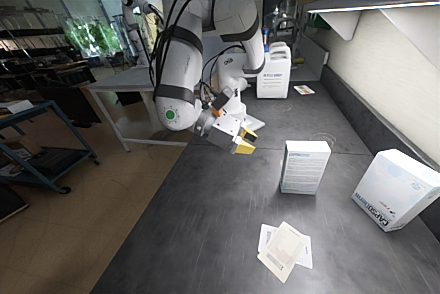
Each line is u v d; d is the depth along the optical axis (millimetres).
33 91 5450
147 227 410
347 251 328
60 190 1684
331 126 669
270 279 306
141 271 338
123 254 367
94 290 324
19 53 4111
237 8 351
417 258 313
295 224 378
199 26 340
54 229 1432
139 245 378
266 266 321
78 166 2084
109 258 1197
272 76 866
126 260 357
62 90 2625
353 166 494
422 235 341
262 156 571
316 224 373
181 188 497
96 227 1398
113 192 1682
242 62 544
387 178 321
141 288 317
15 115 1361
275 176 495
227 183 494
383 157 320
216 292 299
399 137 430
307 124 699
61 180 1912
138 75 1826
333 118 715
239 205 432
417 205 293
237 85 623
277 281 302
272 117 776
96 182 1823
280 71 843
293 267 316
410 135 424
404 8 294
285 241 351
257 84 915
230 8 354
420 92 407
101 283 331
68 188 1716
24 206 1627
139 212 1465
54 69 4205
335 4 357
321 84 1044
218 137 375
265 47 827
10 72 4521
